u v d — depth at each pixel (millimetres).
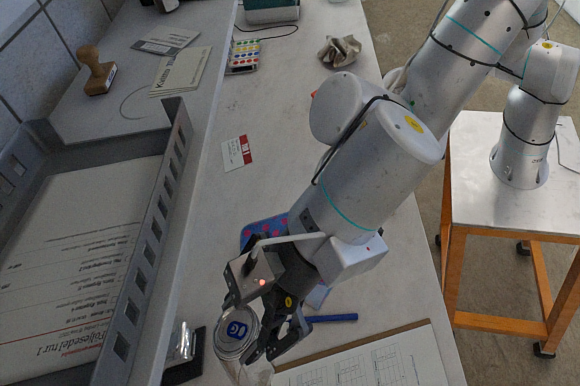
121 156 532
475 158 1131
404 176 442
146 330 374
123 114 600
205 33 764
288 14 1594
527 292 1554
